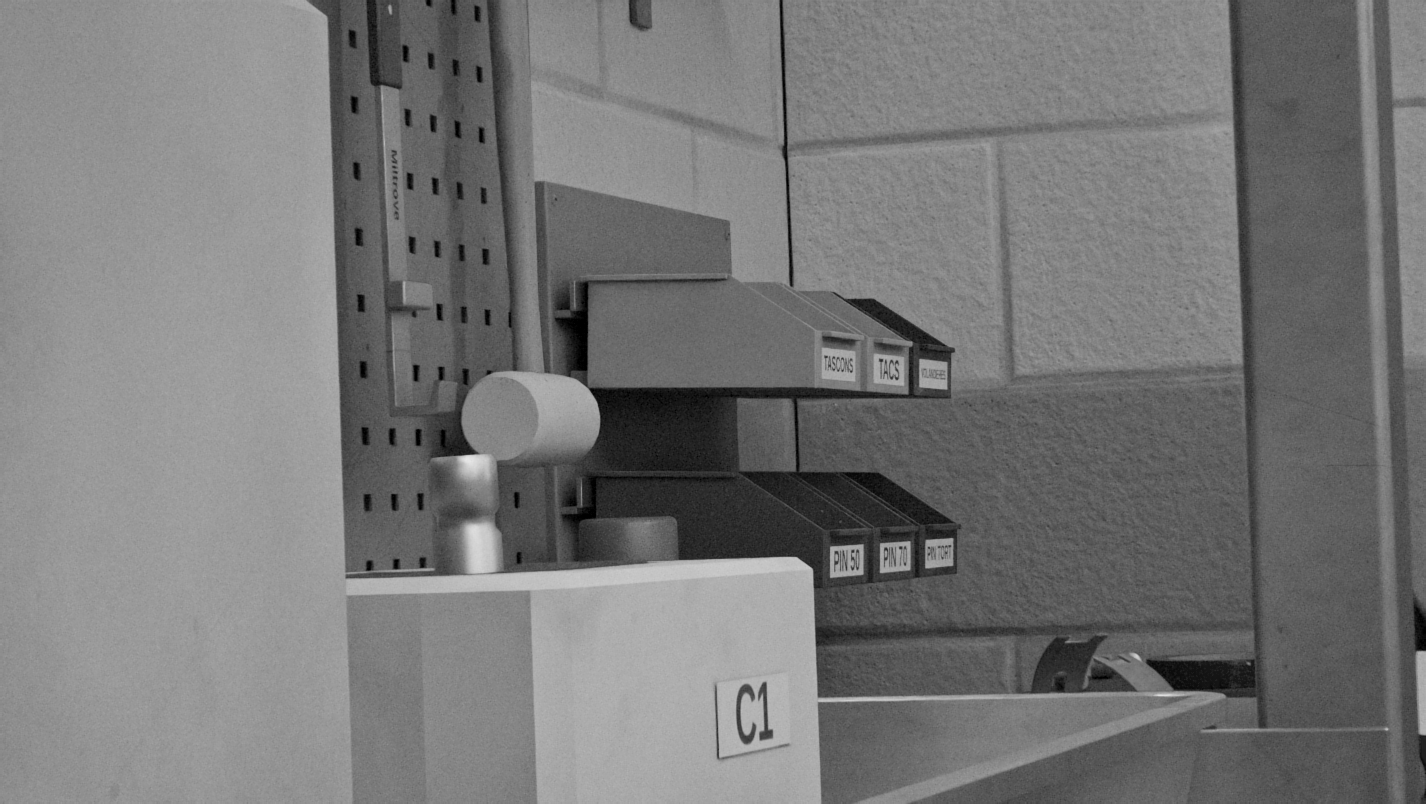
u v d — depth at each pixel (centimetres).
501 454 207.5
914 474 283.3
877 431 284.3
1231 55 59.6
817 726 55.7
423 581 47.5
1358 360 58.6
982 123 281.9
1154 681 178.4
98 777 33.2
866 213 284.9
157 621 34.5
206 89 36.1
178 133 35.4
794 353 228.7
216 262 36.1
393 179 196.7
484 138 219.9
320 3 197.6
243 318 36.7
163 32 35.2
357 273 200.7
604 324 233.0
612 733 48.1
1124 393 277.8
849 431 285.1
